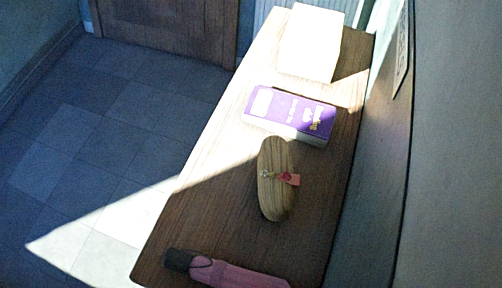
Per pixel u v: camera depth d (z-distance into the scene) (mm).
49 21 2070
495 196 191
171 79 2227
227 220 786
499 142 204
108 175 1813
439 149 325
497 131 211
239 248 751
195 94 2165
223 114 955
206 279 671
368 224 511
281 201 725
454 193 259
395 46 732
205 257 691
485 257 178
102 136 1950
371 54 1143
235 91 1005
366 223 527
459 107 298
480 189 215
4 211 1629
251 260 737
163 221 774
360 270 460
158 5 2090
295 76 1054
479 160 230
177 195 813
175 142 1958
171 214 785
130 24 2281
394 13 866
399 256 341
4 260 1476
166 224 771
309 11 1066
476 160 235
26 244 1547
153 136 1972
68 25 2278
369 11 1719
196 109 2099
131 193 1765
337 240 736
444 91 353
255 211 803
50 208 1675
